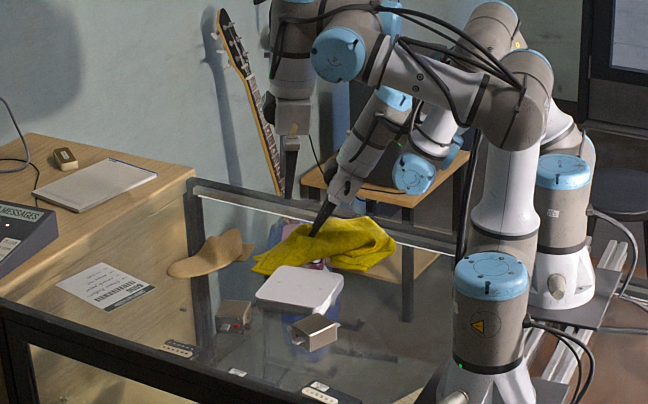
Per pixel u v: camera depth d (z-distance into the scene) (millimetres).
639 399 3167
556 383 1542
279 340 3512
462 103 1332
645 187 3121
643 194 3081
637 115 4923
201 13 3001
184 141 3049
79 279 1913
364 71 1340
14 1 2410
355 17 1370
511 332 1406
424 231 2057
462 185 3737
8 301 1877
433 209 4297
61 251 2012
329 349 3430
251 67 3257
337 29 1324
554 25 4908
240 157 3299
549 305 1715
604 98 4972
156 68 2883
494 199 1474
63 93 2604
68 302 2053
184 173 2295
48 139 2481
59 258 2009
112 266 2144
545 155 1716
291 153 1511
